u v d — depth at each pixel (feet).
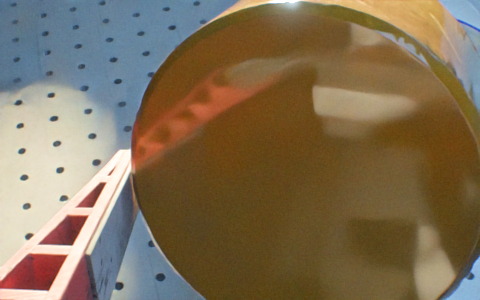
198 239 0.582
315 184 0.536
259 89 0.522
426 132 0.498
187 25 1.983
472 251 0.519
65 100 1.814
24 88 1.849
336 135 0.518
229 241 0.575
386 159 0.513
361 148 0.516
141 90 1.826
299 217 0.549
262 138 0.535
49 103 1.809
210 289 0.596
